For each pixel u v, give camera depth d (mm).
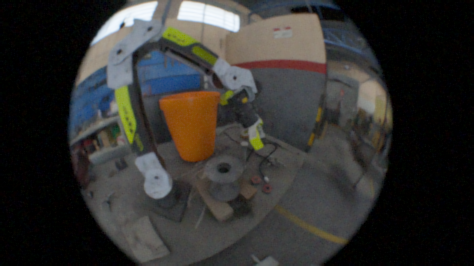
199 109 312
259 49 1475
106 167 224
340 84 2655
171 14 891
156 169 166
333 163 1256
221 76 194
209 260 307
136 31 52
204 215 210
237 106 258
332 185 844
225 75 193
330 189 800
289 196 934
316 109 1074
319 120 1169
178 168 371
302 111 1265
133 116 113
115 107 883
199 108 310
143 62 1112
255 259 298
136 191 214
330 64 4215
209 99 313
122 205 129
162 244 87
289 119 1481
